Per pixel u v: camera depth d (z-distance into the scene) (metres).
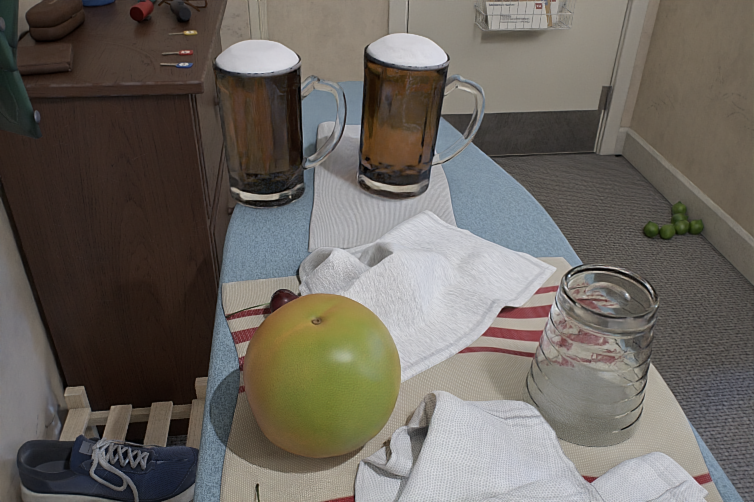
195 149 1.095
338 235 0.653
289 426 0.387
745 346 1.832
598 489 0.397
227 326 0.539
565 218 2.399
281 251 0.632
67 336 1.269
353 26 2.444
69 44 1.114
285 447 0.405
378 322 0.415
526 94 2.678
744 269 2.110
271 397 0.386
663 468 0.414
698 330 1.886
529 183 2.623
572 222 2.376
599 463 0.430
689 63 2.367
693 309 1.967
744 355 1.801
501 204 0.716
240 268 0.608
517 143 2.792
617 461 0.432
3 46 0.671
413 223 0.640
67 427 1.219
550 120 2.753
